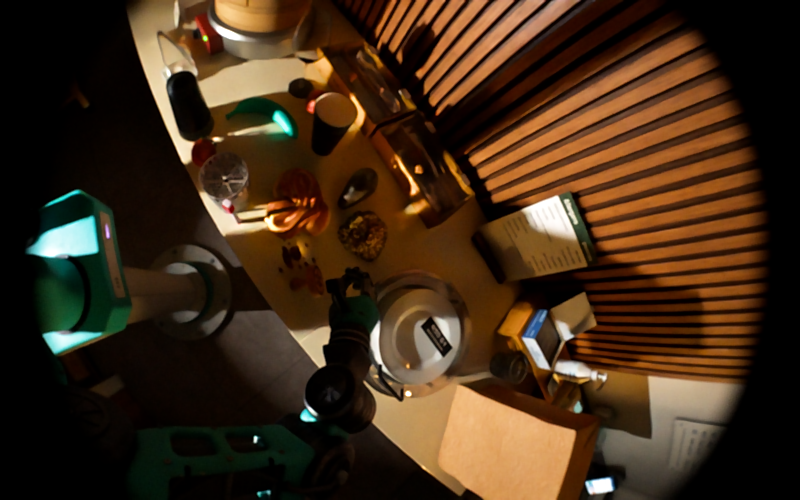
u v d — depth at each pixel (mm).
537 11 341
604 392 749
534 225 602
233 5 347
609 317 598
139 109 949
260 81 511
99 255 299
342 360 286
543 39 372
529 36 377
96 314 282
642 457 704
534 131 506
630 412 674
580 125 418
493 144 611
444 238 691
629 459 786
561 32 330
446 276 677
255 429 192
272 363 1185
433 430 597
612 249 517
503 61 452
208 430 157
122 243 886
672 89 250
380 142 593
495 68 476
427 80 628
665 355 483
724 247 275
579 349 758
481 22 422
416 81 655
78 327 256
